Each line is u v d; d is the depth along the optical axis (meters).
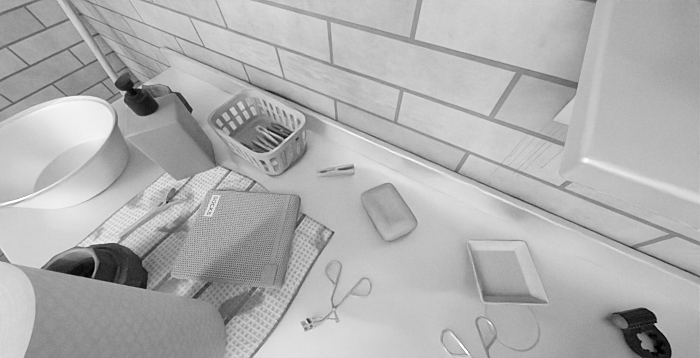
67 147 0.515
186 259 0.355
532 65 0.228
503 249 0.359
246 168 0.471
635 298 0.323
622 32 0.120
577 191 0.297
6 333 0.129
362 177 0.447
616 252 0.313
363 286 0.347
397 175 0.445
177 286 0.358
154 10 0.533
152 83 0.635
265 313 0.332
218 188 0.446
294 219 0.385
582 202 0.304
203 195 0.440
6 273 0.146
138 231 0.409
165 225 0.412
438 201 0.413
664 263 0.298
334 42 0.333
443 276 0.349
